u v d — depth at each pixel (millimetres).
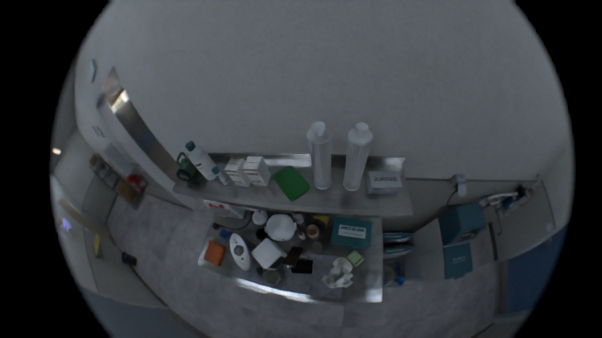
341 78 376
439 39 216
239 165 533
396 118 445
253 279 727
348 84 387
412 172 645
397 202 501
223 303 1198
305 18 255
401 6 186
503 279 611
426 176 652
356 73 357
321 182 533
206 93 439
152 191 1919
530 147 271
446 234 788
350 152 414
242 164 552
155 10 132
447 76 286
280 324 1081
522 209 653
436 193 763
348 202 526
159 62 305
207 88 422
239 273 748
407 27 225
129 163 1130
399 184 495
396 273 1226
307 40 302
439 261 777
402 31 237
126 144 871
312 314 1148
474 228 628
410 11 188
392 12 206
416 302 1037
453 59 240
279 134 573
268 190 588
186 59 324
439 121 410
